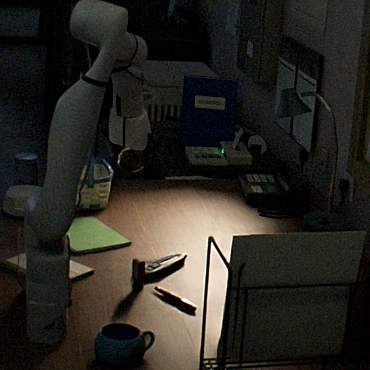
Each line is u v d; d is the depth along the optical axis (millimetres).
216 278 2413
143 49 2189
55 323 1959
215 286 2363
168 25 5346
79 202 1936
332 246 1662
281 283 1668
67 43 6316
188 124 3691
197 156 3463
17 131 6499
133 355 1896
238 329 1687
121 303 2211
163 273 2399
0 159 5820
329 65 3256
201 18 5284
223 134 3697
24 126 6646
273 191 3026
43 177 5555
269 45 3808
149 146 2382
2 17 9812
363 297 1801
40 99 7498
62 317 1980
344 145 3100
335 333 1749
